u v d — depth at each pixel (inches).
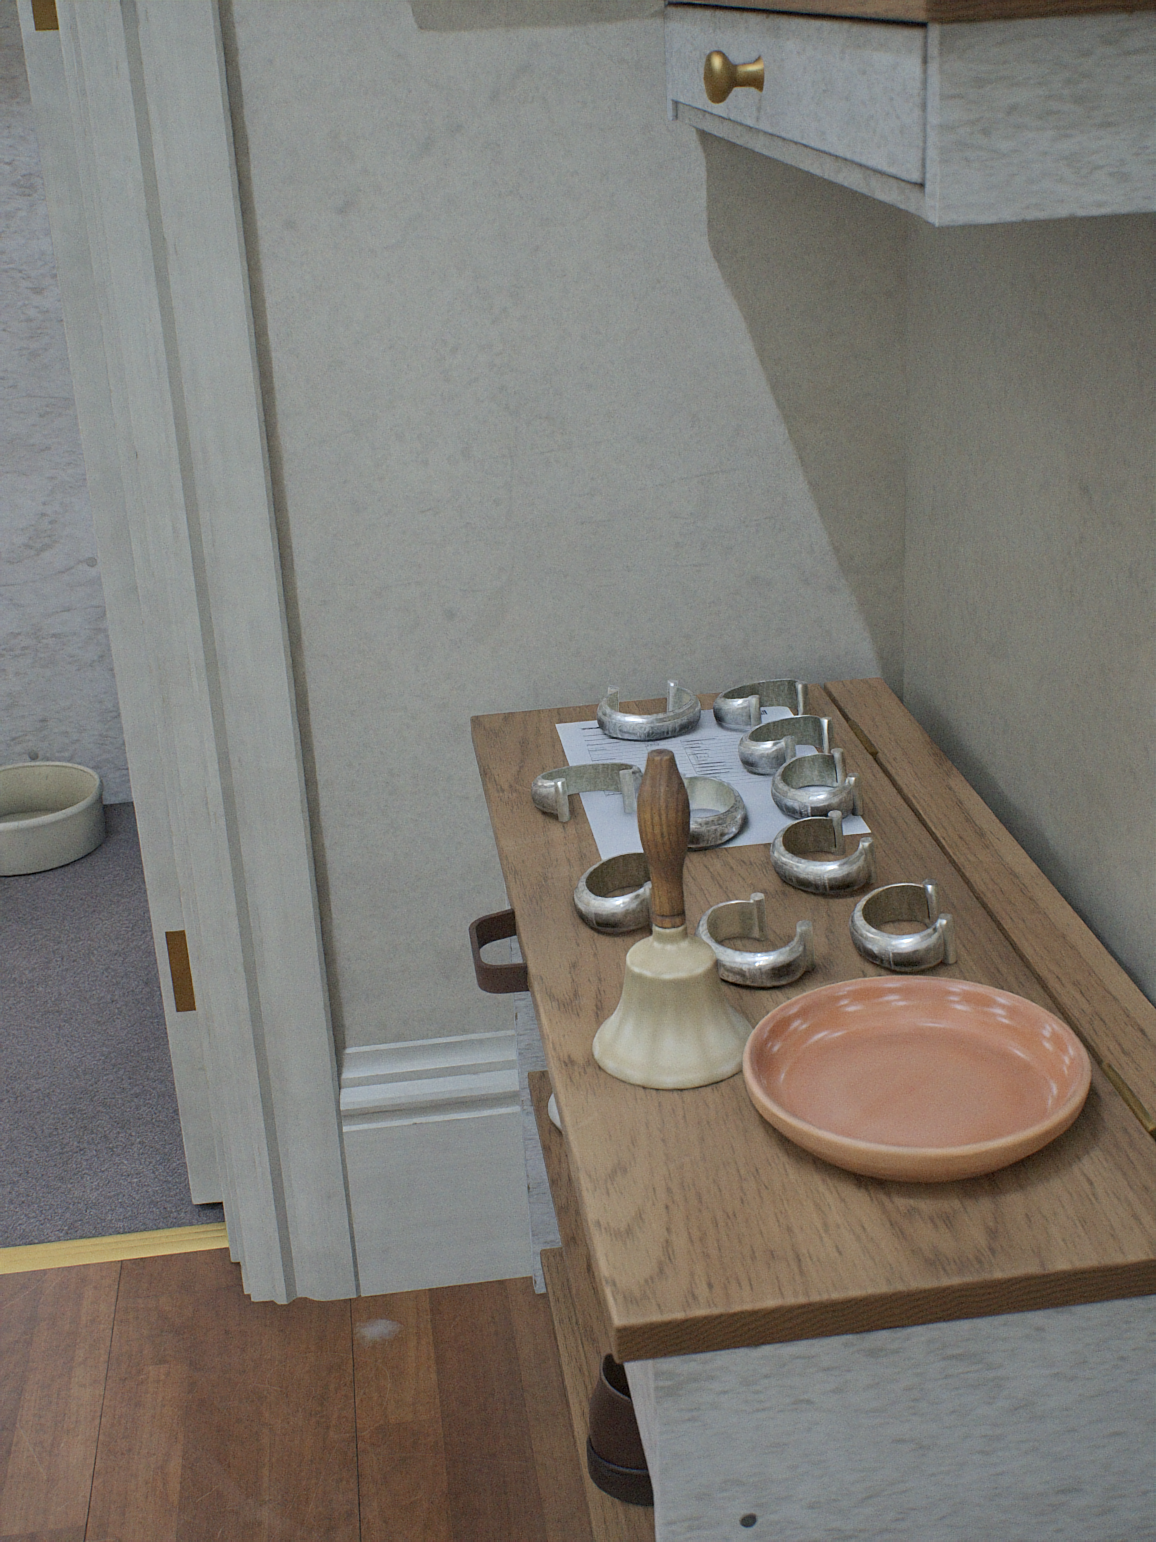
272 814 58.40
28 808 103.48
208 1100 68.07
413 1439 58.49
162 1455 58.41
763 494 57.68
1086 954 42.45
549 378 55.65
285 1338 63.11
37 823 95.94
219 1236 68.16
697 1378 32.62
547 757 54.48
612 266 54.75
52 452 97.79
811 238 55.18
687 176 54.13
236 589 55.84
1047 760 48.20
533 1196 63.13
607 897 46.22
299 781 58.15
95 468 59.83
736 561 58.31
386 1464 57.57
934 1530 34.46
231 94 51.88
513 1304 64.10
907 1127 35.96
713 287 55.32
